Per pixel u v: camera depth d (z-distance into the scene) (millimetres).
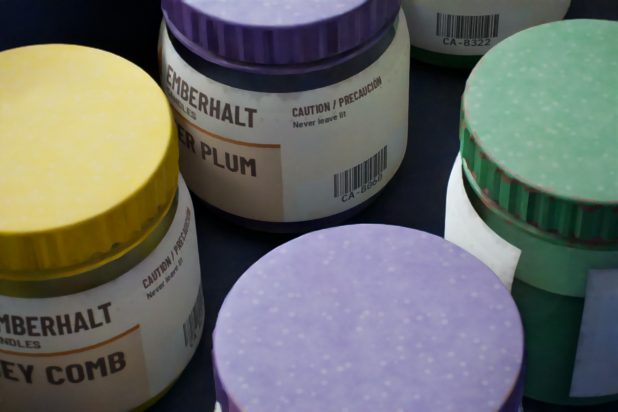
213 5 420
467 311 348
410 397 332
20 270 377
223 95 435
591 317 395
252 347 342
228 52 424
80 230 369
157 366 414
